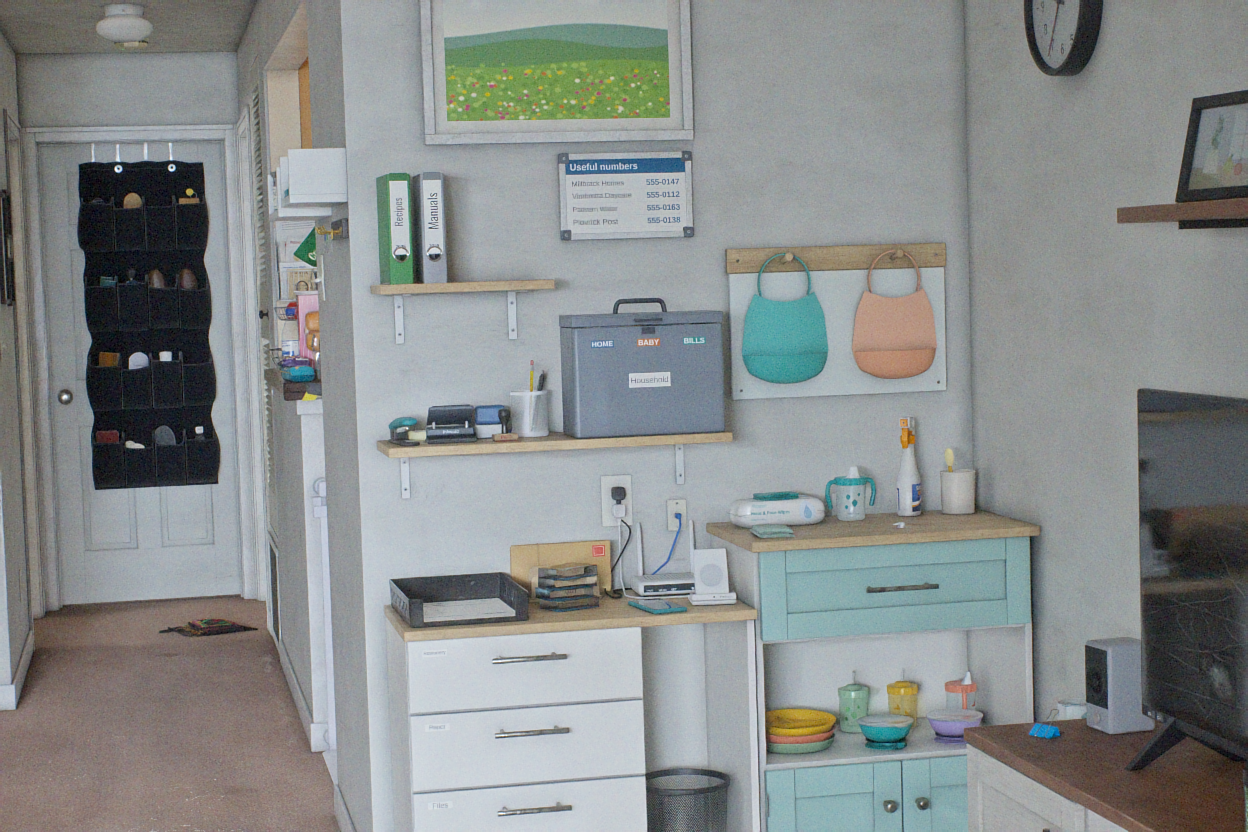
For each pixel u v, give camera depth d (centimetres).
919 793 477.5
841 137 505.9
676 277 499.8
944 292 511.8
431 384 489.6
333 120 510.8
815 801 473.4
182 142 983.4
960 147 512.1
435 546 491.9
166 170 982.9
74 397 981.6
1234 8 384.7
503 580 486.9
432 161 486.6
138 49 956.4
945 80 510.3
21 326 945.5
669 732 503.7
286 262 780.6
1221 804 346.0
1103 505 447.2
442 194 466.7
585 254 495.1
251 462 986.5
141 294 975.3
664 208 497.4
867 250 507.2
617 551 500.7
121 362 984.1
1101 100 439.5
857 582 472.4
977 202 507.1
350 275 486.3
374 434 487.5
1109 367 441.4
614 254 496.4
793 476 508.4
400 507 489.7
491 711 454.2
